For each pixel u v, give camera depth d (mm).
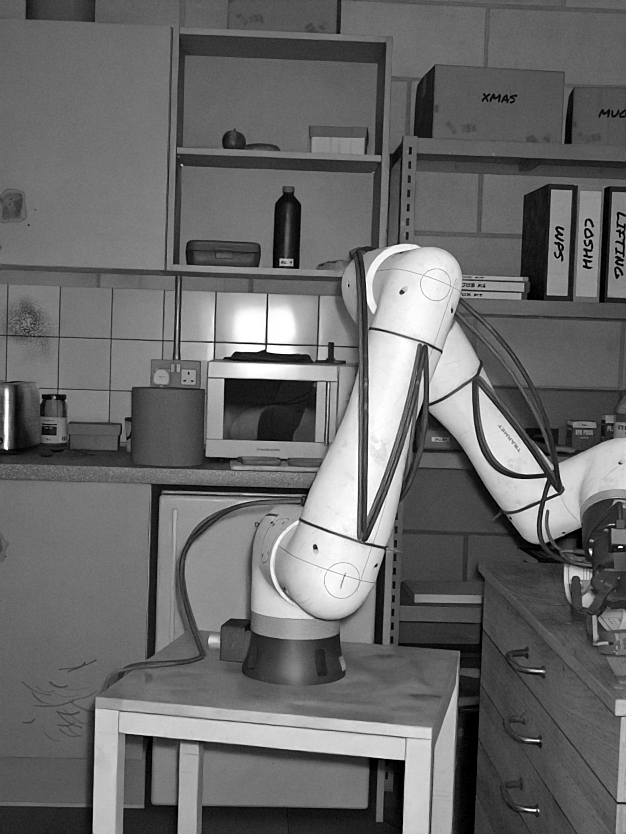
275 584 1794
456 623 3890
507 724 2140
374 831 3251
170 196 3500
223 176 3762
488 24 3788
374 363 1708
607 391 3866
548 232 3488
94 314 3782
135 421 3296
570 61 3802
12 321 3774
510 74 3467
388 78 3504
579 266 3498
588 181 3825
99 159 3467
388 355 1699
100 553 3250
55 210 3471
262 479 3215
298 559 1701
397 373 1696
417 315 1695
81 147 3464
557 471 1896
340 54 3660
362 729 1686
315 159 3528
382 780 3313
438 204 3812
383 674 1930
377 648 2094
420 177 3805
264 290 3806
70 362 3788
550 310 3479
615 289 3505
